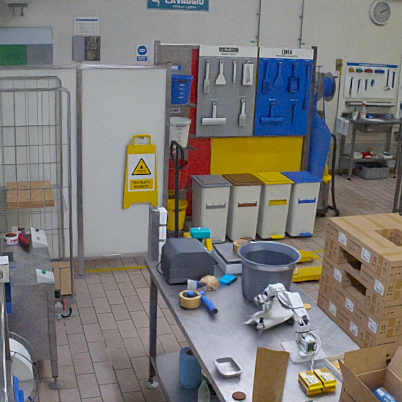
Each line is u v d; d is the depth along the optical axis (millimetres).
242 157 6227
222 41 7641
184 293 2916
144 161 4949
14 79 4439
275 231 6094
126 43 7293
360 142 8697
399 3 8216
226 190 5778
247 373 2371
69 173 4089
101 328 4318
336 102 8390
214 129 5985
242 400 2197
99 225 5059
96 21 7100
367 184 8285
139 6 7199
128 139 4910
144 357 3984
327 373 2296
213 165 6159
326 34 8032
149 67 4769
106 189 4983
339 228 4157
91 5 7028
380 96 8562
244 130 6083
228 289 3092
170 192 6059
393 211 6390
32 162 4732
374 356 2176
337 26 8044
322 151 6311
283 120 6178
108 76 4706
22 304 3385
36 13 6866
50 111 4653
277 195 5962
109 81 4720
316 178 6086
